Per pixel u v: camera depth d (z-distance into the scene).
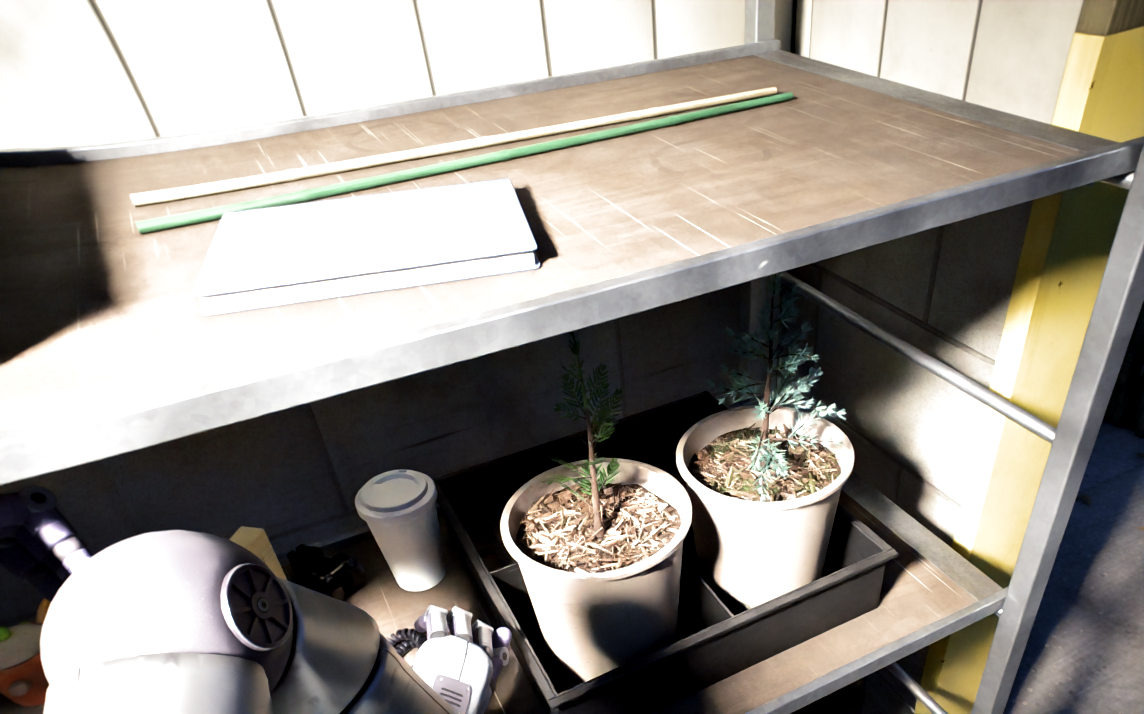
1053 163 0.636
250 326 0.504
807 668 0.923
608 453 1.178
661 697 0.877
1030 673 1.788
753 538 0.865
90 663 0.339
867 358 1.237
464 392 1.201
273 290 0.521
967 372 1.068
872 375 1.240
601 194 0.661
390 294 0.532
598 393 0.739
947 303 1.059
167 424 0.425
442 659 0.727
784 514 0.840
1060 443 0.824
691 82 0.930
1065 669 1.792
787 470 0.890
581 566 0.804
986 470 1.092
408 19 0.923
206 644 0.351
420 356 0.469
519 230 0.569
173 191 0.682
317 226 0.590
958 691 1.408
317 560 1.039
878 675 1.520
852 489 1.167
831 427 0.924
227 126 0.898
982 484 1.107
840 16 1.060
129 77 0.844
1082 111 0.814
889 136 0.743
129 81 0.845
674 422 1.206
